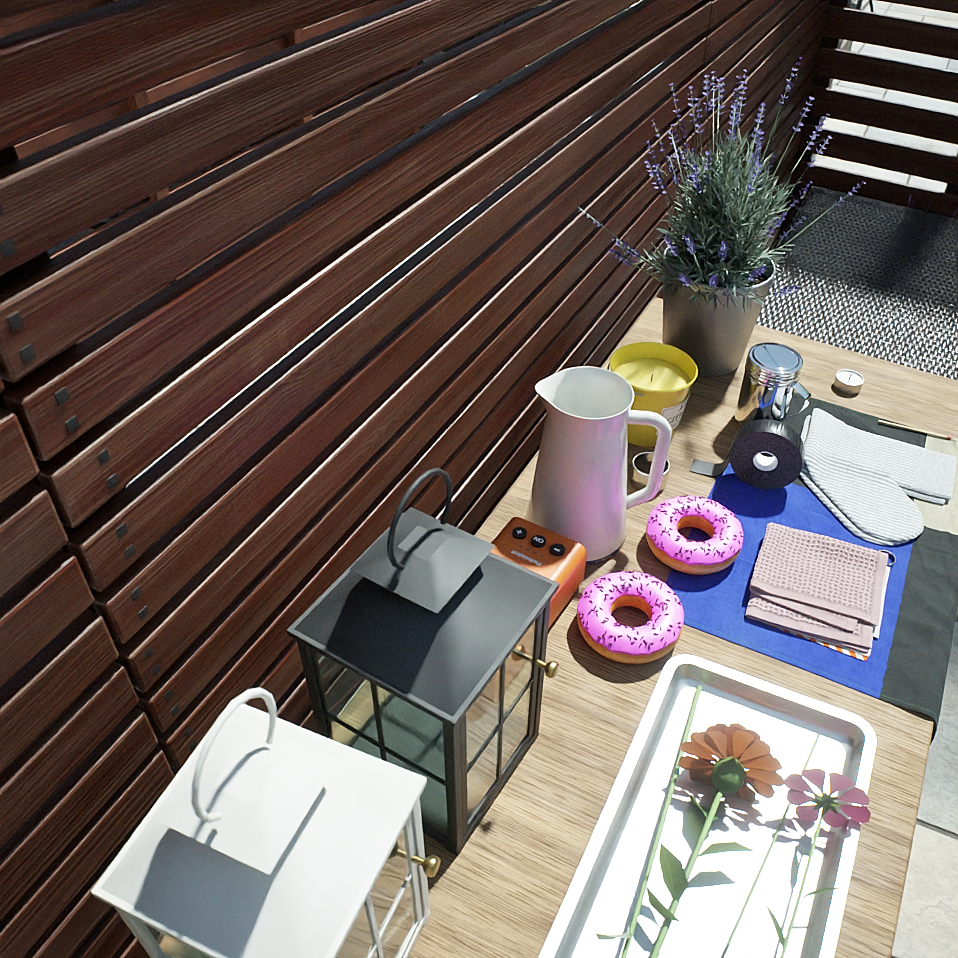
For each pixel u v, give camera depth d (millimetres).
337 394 763
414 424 917
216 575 682
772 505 1022
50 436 492
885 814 732
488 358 1038
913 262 2066
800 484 1051
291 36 2518
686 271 1137
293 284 670
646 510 1014
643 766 763
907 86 2558
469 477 1110
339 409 773
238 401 657
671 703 814
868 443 1096
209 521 654
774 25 1953
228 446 646
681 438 1115
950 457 1077
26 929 599
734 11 1594
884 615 898
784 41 2073
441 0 706
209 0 492
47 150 443
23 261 440
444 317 901
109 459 540
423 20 692
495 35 812
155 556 613
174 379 576
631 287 1506
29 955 616
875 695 823
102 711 607
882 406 1174
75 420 505
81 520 535
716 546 922
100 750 627
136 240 504
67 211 454
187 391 586
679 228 1115
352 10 2754
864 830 721
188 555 643
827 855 702
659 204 1503
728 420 1144
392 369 837
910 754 776
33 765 559
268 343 650
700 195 1089
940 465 1066
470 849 708
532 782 755
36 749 562
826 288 1953
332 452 791
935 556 960
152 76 474
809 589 904
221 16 504
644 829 722
